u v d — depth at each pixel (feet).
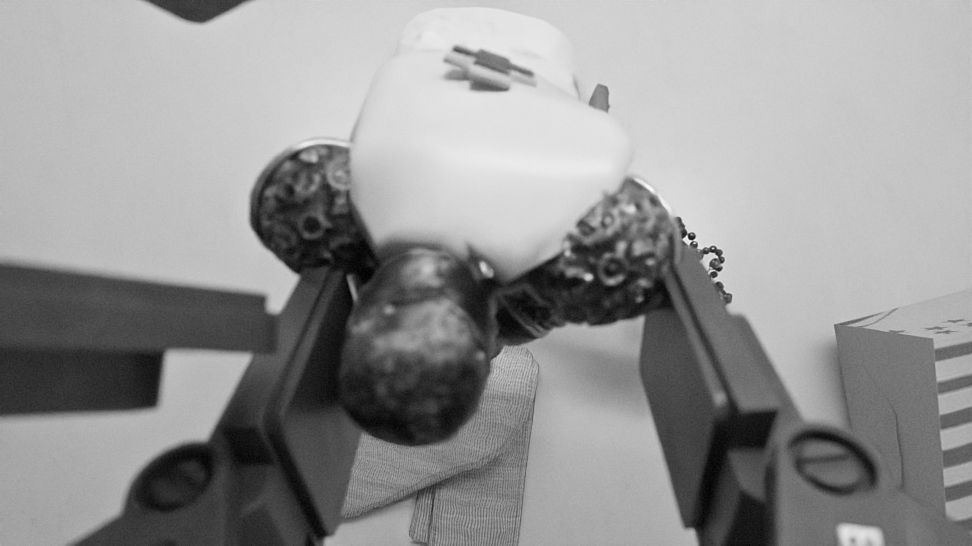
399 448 1.339
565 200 0.280
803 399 1.403
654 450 1.385
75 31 1.603
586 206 0.281
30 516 1.369
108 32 1.600
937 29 1.579
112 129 1.547
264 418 0.232
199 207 1.505
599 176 0.284
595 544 1.348
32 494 1.378
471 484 1.322
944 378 1.044
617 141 0.298
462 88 0.324
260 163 1.525
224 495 0.209
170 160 1.529
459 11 0.605
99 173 1.525
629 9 1.595
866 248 1.468
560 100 0.321
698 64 1.564
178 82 1.570
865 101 1.541
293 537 0.254
